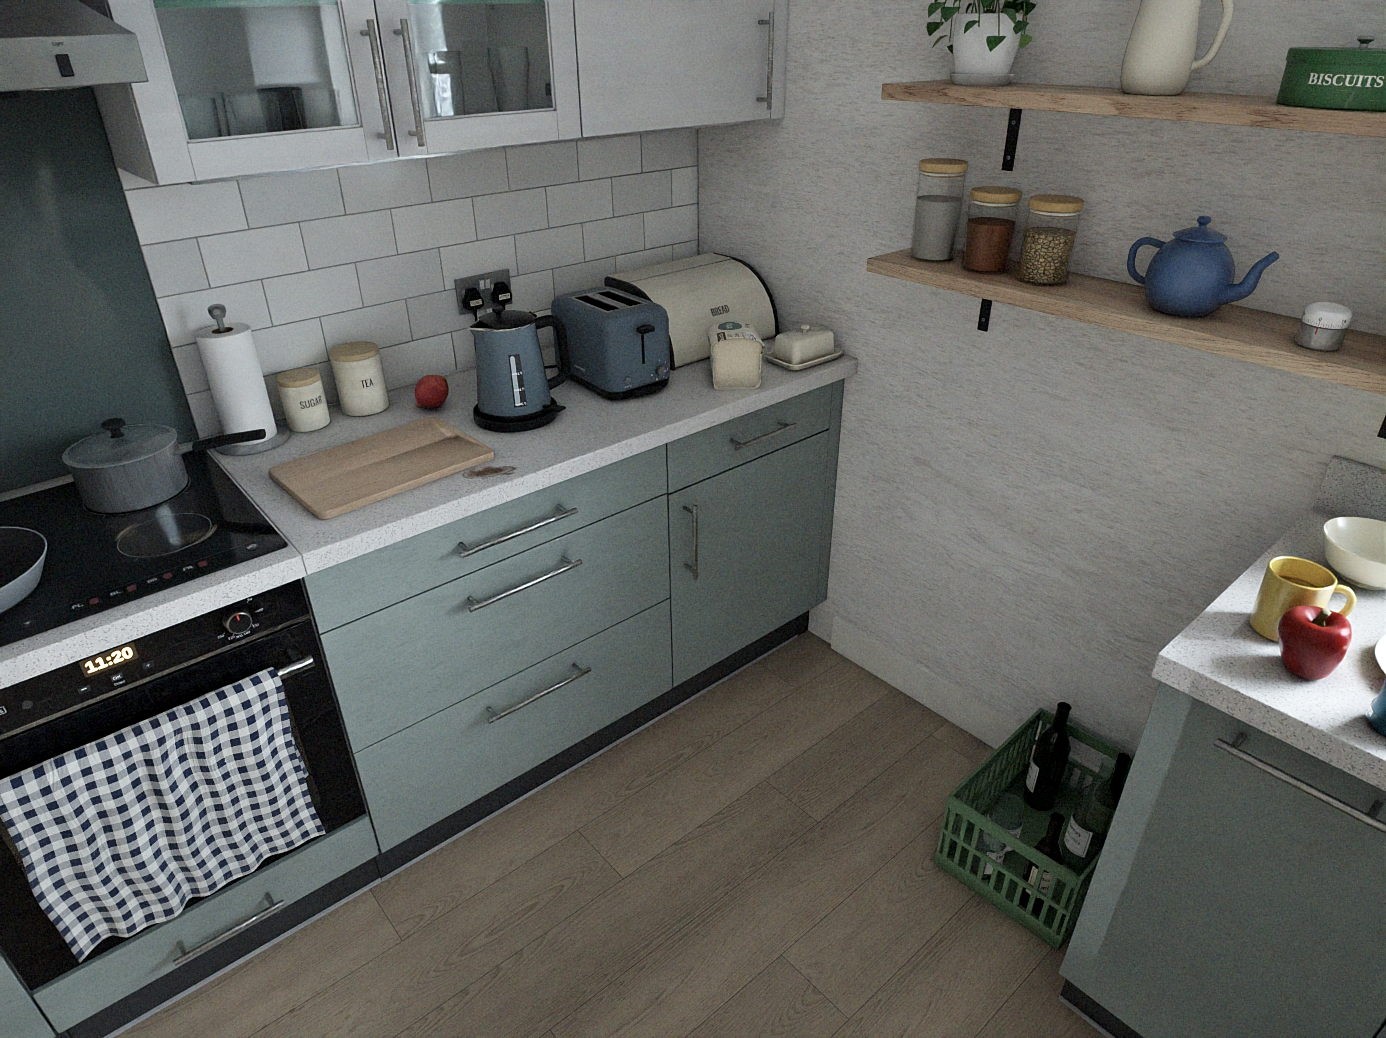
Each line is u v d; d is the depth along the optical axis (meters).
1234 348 1.334
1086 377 1.751
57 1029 1.472
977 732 2.288
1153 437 1.687
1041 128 1.651
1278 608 1.155
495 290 2.110
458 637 1.732
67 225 1.527
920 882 1.911
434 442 1.742
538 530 1.764
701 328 2.162
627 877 1.933
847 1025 1.637
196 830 1.434
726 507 2.125
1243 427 1.555
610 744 2.279
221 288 1.729
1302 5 1.286
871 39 1.861
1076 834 1.873
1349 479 1.435
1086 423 1.784
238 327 1.697
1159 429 1.673
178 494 1.586
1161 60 1.324
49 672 1.257
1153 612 1.809
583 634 1.964
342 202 1.820
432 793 1.843
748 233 2.336
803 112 2.064
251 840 1.514
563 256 2.220
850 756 2.245
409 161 1.878
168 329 1.694
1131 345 1.660
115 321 1.632
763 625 2.422
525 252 2.145
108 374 1.657
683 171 2.366
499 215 2.064
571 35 1.675
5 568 1.361
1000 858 1.864
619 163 2.225
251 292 1.769
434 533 1.604
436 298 2.038
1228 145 1.424
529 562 1.780
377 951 1.781
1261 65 1.352
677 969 1.741
